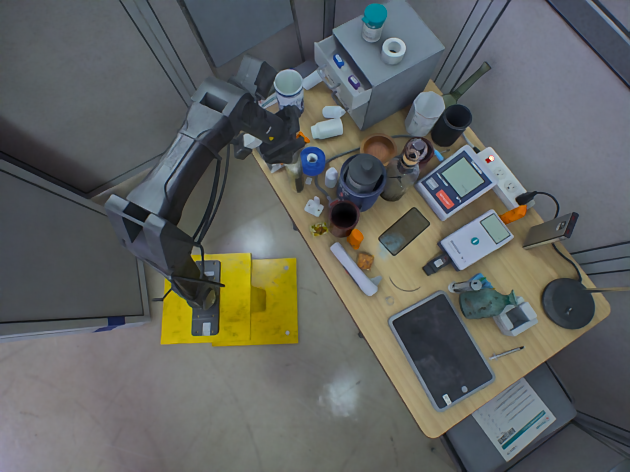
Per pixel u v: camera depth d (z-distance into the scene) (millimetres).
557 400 1026
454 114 873
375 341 801
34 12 859
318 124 885
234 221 1637
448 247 817
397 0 795
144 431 1421
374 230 865
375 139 897
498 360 790
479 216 848
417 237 860
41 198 1020
